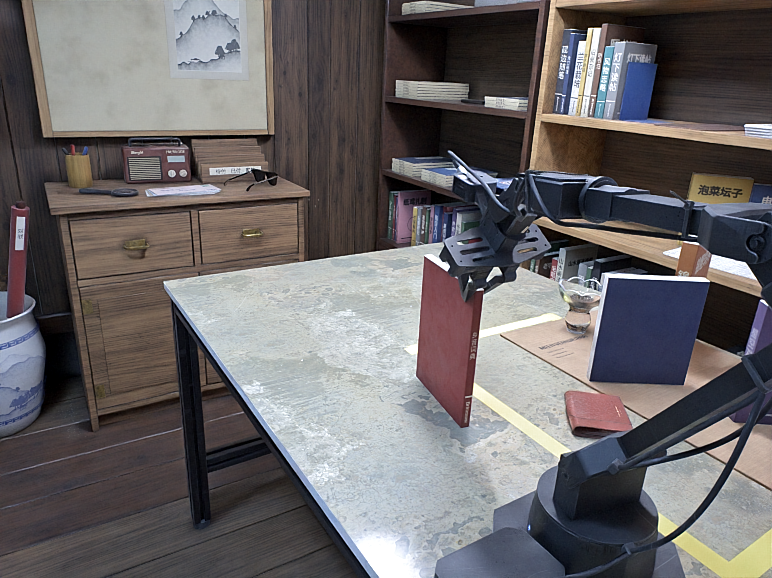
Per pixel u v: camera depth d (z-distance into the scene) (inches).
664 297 37.60
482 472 30.48
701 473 31.22
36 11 73.94
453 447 32.42
